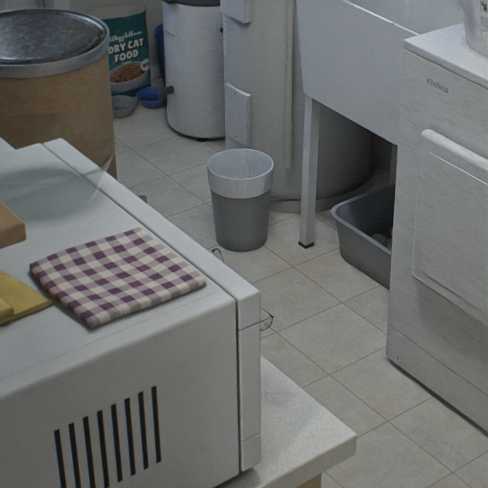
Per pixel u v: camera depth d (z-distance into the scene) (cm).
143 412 123.4
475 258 258.3
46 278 125.9
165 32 394.4
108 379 118.2
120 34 420.4
